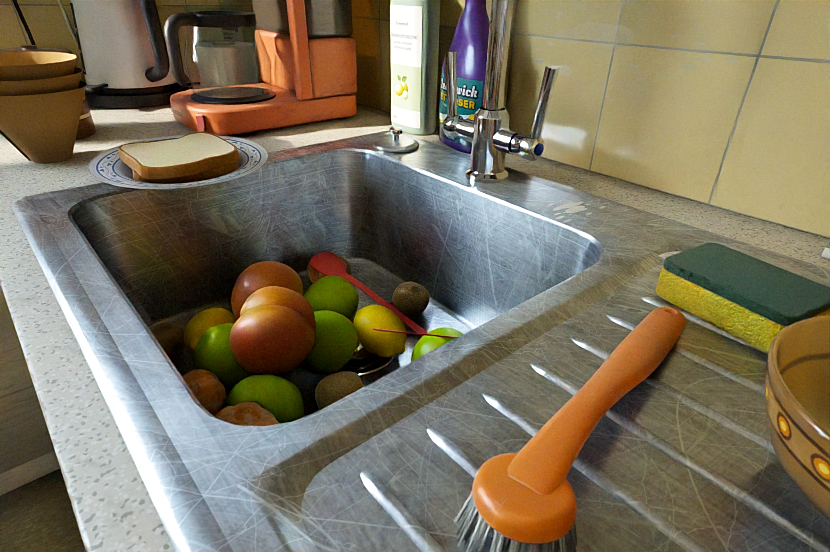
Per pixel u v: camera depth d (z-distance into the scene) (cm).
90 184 59.7
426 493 25.0
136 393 29.7
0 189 57.7
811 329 26.6
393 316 58.4
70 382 30.9
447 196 63.2
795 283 36.5
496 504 20.2
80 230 53.7
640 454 27.3
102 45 89.1
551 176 65.1
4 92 58.3
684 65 54.7
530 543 19.6
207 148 61.5
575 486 25.5
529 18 66.8
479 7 66.2
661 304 39.8
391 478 25.7
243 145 67.5
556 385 31.9
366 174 74.6
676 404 30.6
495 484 21.1
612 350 35.0
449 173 64.9
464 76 68.5
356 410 28.8
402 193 69.8
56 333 35.1
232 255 68.6
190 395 29.8
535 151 56.5
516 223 56.0
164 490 24.1
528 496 20.6
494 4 54.1
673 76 55.8
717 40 51.8
